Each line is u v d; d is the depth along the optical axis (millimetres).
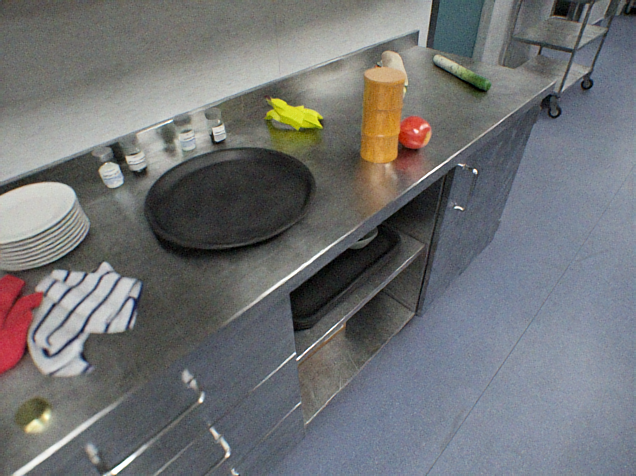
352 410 1386
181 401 642
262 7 1045
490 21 2777
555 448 1276
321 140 1016
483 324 1649
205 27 958
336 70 1333
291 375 900
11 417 488
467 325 1647
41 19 721
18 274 675
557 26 3232
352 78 1342
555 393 1417
